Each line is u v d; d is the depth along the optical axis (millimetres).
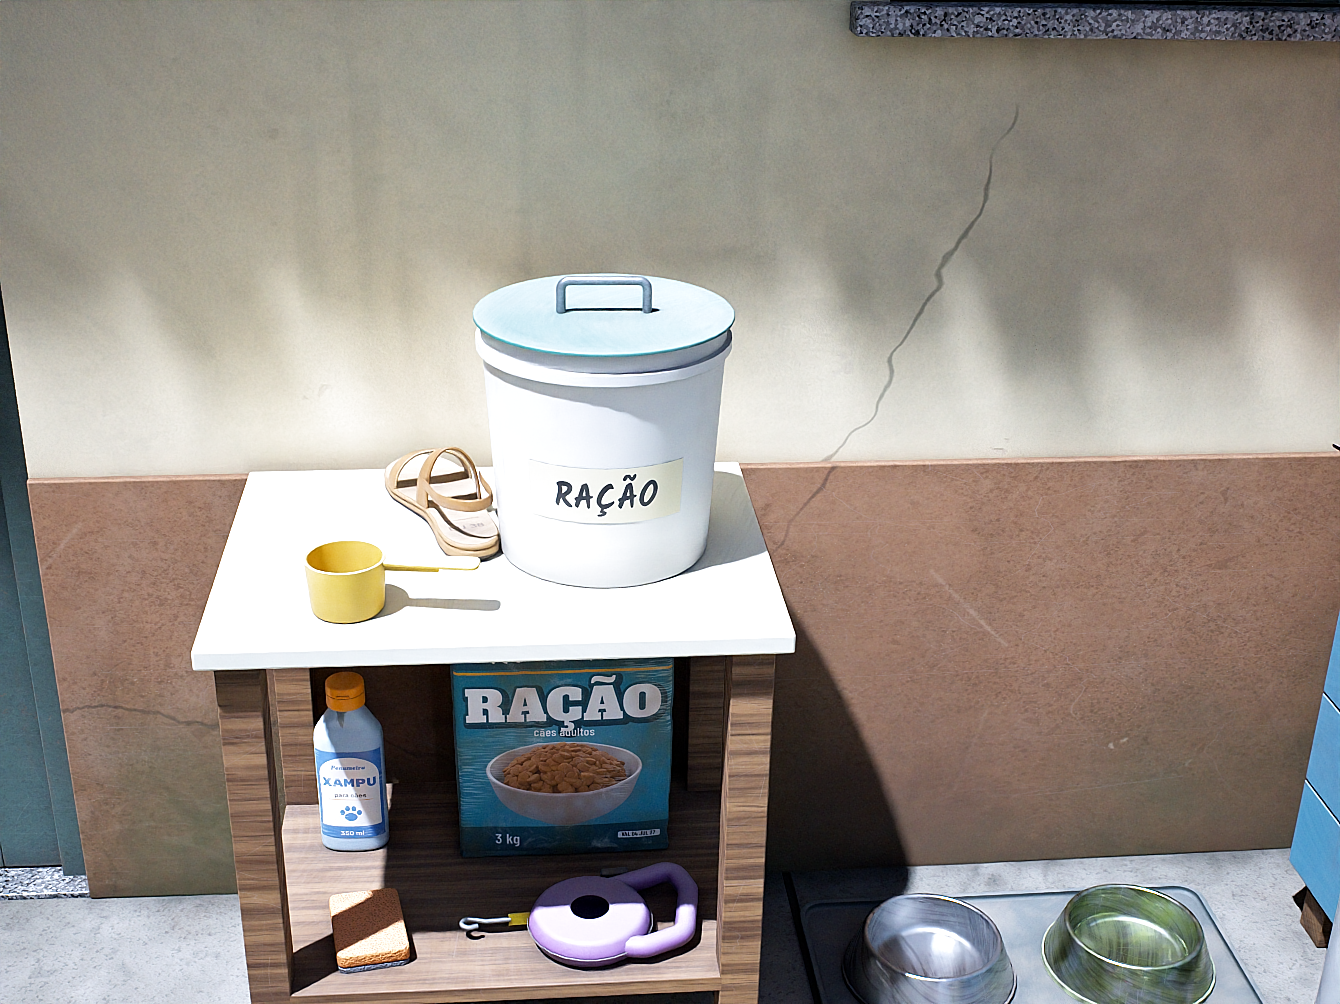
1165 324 1897
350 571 1584
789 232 1814
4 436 1858
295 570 1632
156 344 1801
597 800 1851
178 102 1701
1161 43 1767
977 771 2105
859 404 1903
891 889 2113
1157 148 1813
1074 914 2001
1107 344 1900
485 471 1857
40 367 1799
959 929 2000
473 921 1749
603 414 1523
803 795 2095
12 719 2021
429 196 1763
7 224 1734
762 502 1928
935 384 1901
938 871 2148
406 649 1503
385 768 2025
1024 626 2026
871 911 1977
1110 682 2069
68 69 1677
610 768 1838
